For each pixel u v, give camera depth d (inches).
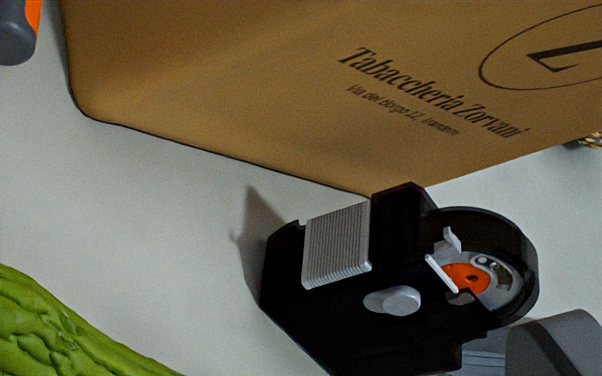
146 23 17.08
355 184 23.27
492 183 31.78
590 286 35.99
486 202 31.03
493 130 21.81
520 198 33.21
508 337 5.25
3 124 16.15
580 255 36.07
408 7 16.13
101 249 17.08
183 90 17.30
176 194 18.98
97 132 17.78
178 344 17.91
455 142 22.07
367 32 16.69
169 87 17.09
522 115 21.31
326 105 19.04
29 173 16.29
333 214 19.91
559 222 35.36
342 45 16.95
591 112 21.90
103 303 16.77
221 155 20.40
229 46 16.43
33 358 13.11
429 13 16.47
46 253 16.11
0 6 15.41
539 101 20.77
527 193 33.80
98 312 16.63
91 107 17.44
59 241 16.39
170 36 16.81
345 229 19.56
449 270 19.26
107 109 17.43
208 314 18.76
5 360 12.76
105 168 17.68
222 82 17.38
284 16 16.05
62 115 17.22
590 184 39.01
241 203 20.48
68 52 17.67
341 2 15.73
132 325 17.16
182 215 18.95
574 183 37.64
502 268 19.11
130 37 17.17
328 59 17.31
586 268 36.18
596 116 22.19
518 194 33.17
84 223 16.93
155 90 17.12
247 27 16.27
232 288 19.51
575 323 5.07
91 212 17.13
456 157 22.98
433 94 19.47
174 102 17.81
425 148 22.08
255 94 18.05
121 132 18.26
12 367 12.87
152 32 16.98
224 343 18.89
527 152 23.33
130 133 18.44
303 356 20.70
